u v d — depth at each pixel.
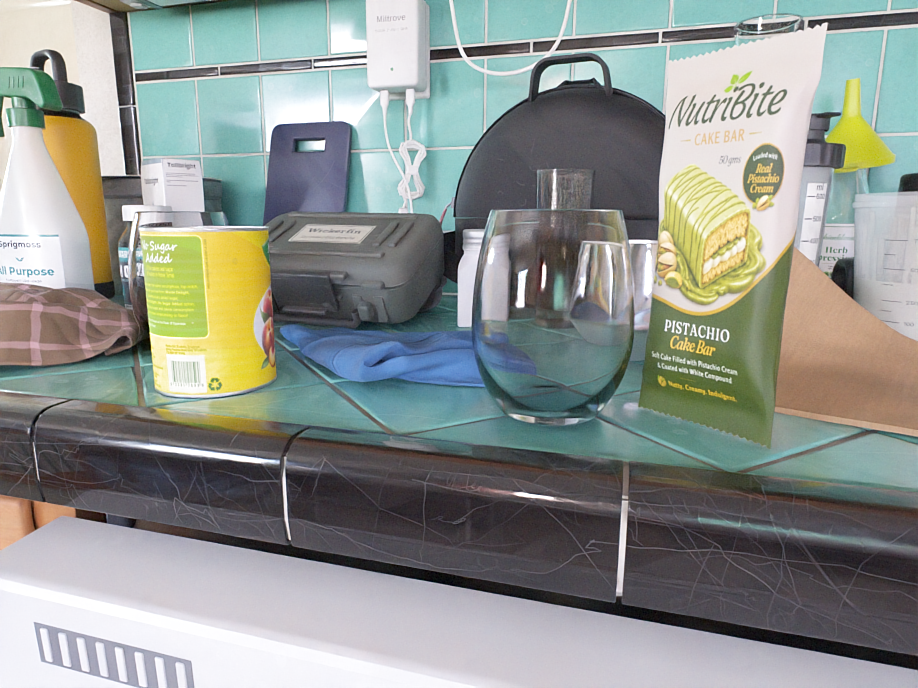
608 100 0.590
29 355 0.432
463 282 0.581
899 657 0.254
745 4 0.672
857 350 0.442
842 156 0.535
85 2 0.856
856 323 0.460
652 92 0.715
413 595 0.268
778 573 0.220
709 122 0.284
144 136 0.927
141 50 0.901
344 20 0.804
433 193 0.814
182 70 0.887
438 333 0.491
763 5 0.667
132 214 0.626
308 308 0.585
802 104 0.256
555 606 0.260
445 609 0.259
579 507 0.237
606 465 0.250
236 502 0.285
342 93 0.824
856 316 0.464
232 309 0.359
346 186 0.818
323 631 0.246
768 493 0.226
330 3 0.806
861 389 0.369
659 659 0.230
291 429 0.292
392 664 0.230
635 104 0.588
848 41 0.651
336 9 0.805
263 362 0.382
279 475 0.275
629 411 0.339
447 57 0.775
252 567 0.289
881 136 0.660
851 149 0.608
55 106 0.631
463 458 0.258
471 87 0.774
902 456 0.276
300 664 0.240
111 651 0.271
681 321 0.307
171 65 0.891
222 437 0.288
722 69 0.287
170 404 0.354
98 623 0.269
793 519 0.217
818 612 0.219
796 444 0.290
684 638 0.241
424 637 0.243
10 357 0.423
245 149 0.882
